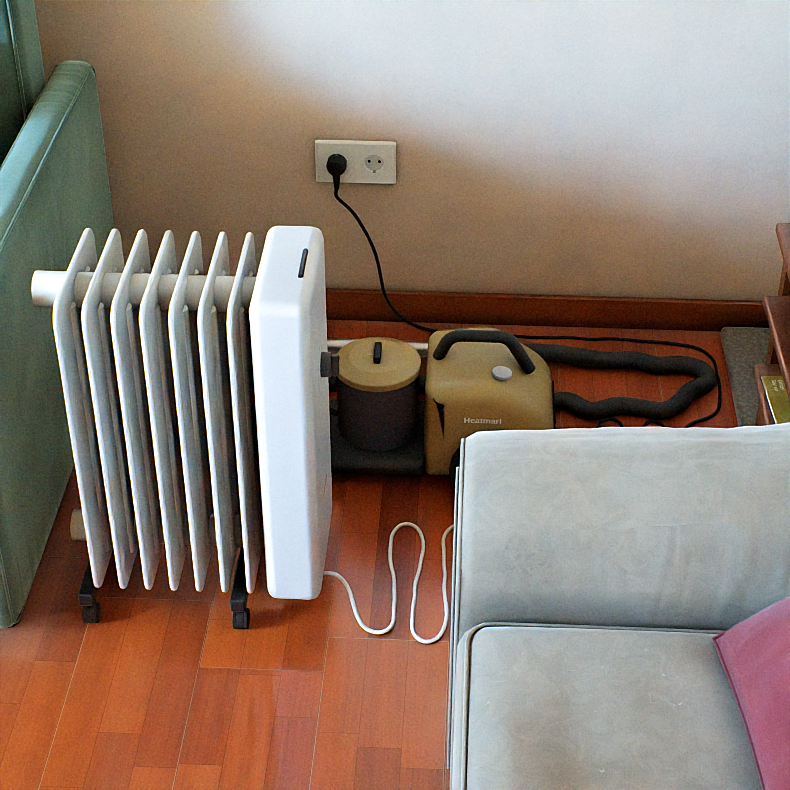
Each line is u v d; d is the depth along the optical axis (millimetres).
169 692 2394
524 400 2667
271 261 2220
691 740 1772
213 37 2880
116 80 2941
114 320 2150
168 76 2931
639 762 1747
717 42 2831
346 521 2713
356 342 2772
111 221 2974
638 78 2881
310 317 2150
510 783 1712
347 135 2982
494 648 1891
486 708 1810
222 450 2351
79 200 2709
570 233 3082
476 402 2647
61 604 2549
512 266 3134
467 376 2666
